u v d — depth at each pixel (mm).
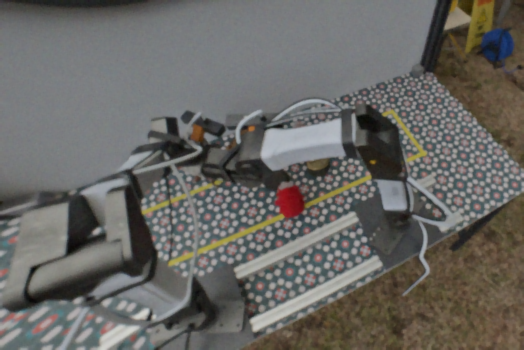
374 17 986
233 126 664
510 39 2406
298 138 527
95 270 400
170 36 719
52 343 717
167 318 559
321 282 788
